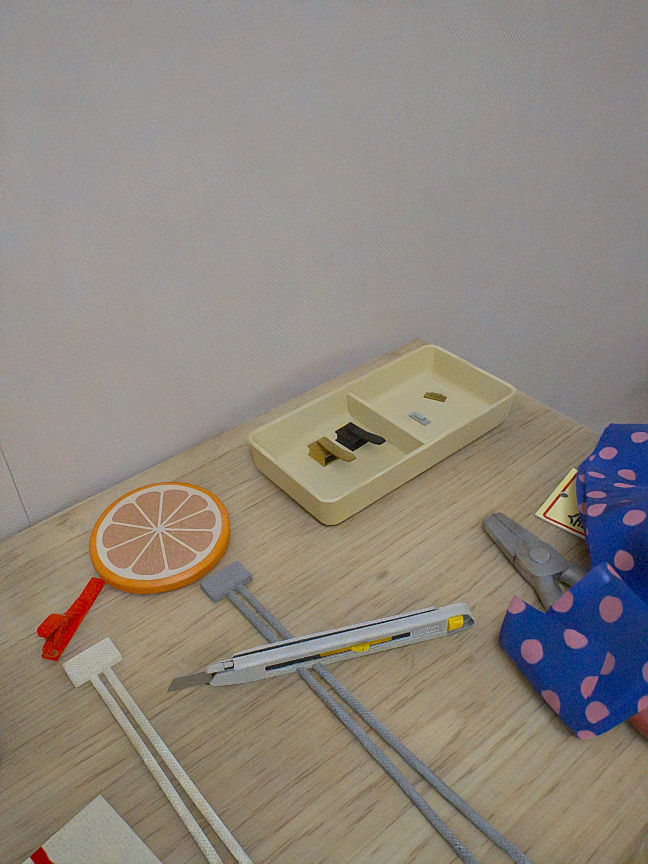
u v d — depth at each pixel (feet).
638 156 2.230
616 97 2.011
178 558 1.260
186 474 1.473
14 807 0.951
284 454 1.494
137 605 1.214
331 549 1.303
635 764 0.976
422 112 1.573
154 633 1.169
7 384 1.246
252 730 1.033
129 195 1.232
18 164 1.093
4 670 1.120
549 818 0.924
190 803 0.952
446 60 1.547
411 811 0.937
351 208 1.570
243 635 1.162
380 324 1.808
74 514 1.390
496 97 1.700
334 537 1.326
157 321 1.385
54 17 1.030
